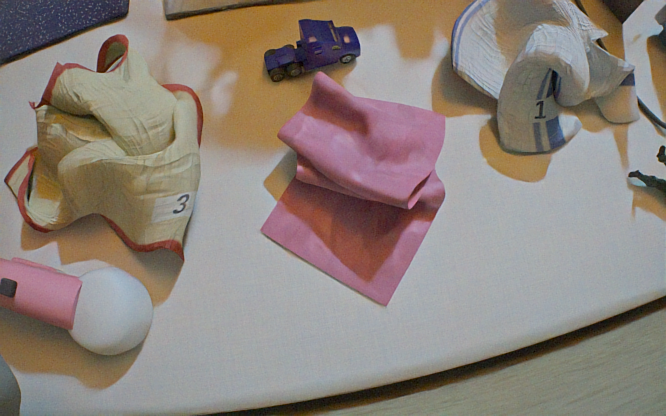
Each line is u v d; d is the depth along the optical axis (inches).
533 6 11.62
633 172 11.83
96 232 11.87
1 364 6.80
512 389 8.92
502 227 11.71
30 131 13.04
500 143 12.50
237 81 13.31
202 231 11.84
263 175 12.31
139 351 10.82
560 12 10.97
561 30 10.87
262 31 13.91
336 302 11.19
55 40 14.05
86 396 10.40
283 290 11.31
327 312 11.12
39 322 11.03
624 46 13.74
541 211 11.83
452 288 11.23
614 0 13.82
